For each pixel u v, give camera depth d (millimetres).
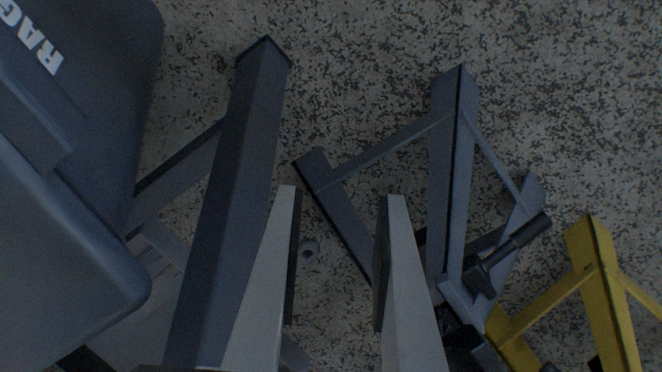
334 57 1082
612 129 1108
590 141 1114
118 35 918
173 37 1077
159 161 1137
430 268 914
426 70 1085
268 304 235
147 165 1140
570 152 1120
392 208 279
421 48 1075
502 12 1057
